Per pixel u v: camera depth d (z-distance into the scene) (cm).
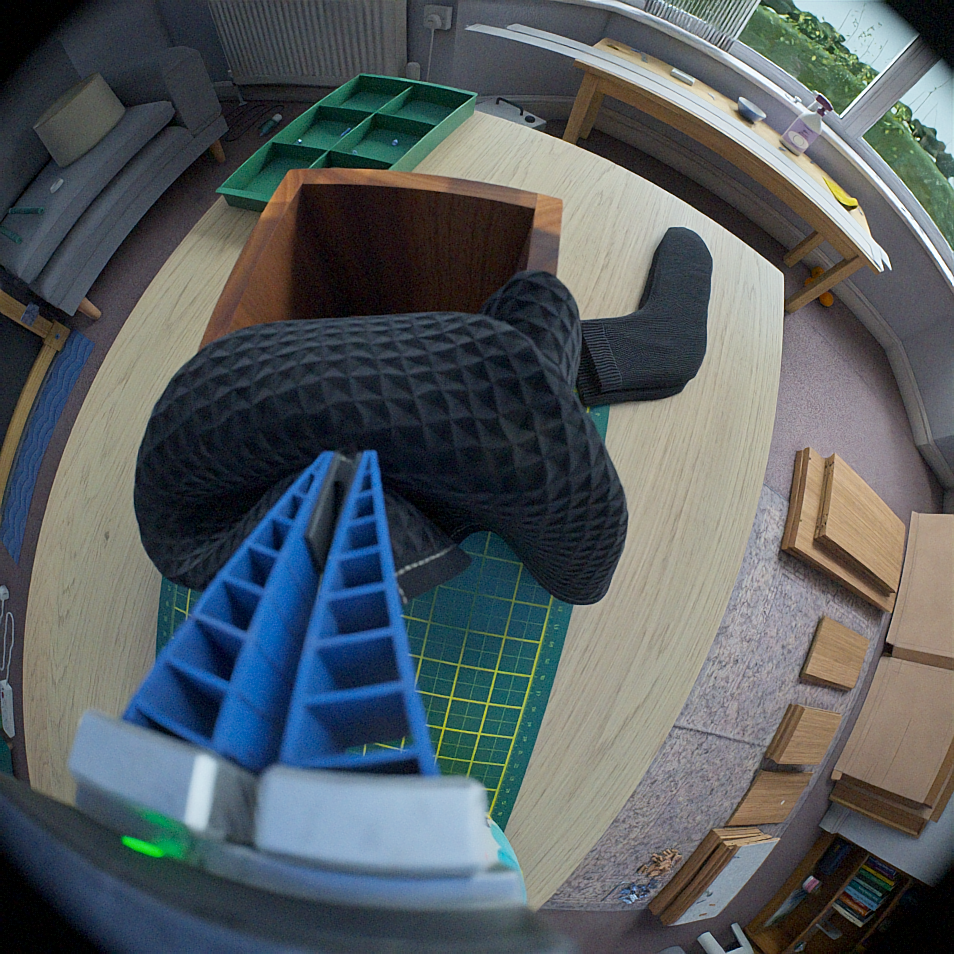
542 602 24.7
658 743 24.2
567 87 100.4
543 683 23.9
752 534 96.0
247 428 10.4
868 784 68.6
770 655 91.2
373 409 10.6
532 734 23.2
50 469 74.8
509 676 23.7
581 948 66.6
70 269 60.5
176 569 11.5
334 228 16.2
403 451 11.0
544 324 12.3
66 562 20.5
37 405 76.0
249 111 103.7
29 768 13.9
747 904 72.8
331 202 14.3
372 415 10.5
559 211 13.9
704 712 86.5
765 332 31.2
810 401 107.8
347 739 5.4
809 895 63.4
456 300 22.1
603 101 103.9
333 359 10.9
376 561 7.1
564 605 24.8
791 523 95.3
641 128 107.9
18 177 35.9
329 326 12.2
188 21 52.4
